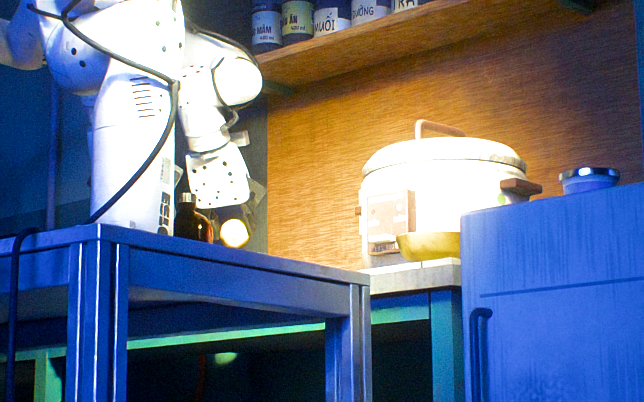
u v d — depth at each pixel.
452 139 1.759
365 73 2.334
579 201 1.344
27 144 3.068
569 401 1.319
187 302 1.629
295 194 2.411
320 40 2.210
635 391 1.271
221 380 2.502
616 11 1.996
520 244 1.386
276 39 2.392
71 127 2.958
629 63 1.967
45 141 3.020
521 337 1.369
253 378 2.396
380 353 2.242
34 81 3.085
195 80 2.109
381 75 2.307
